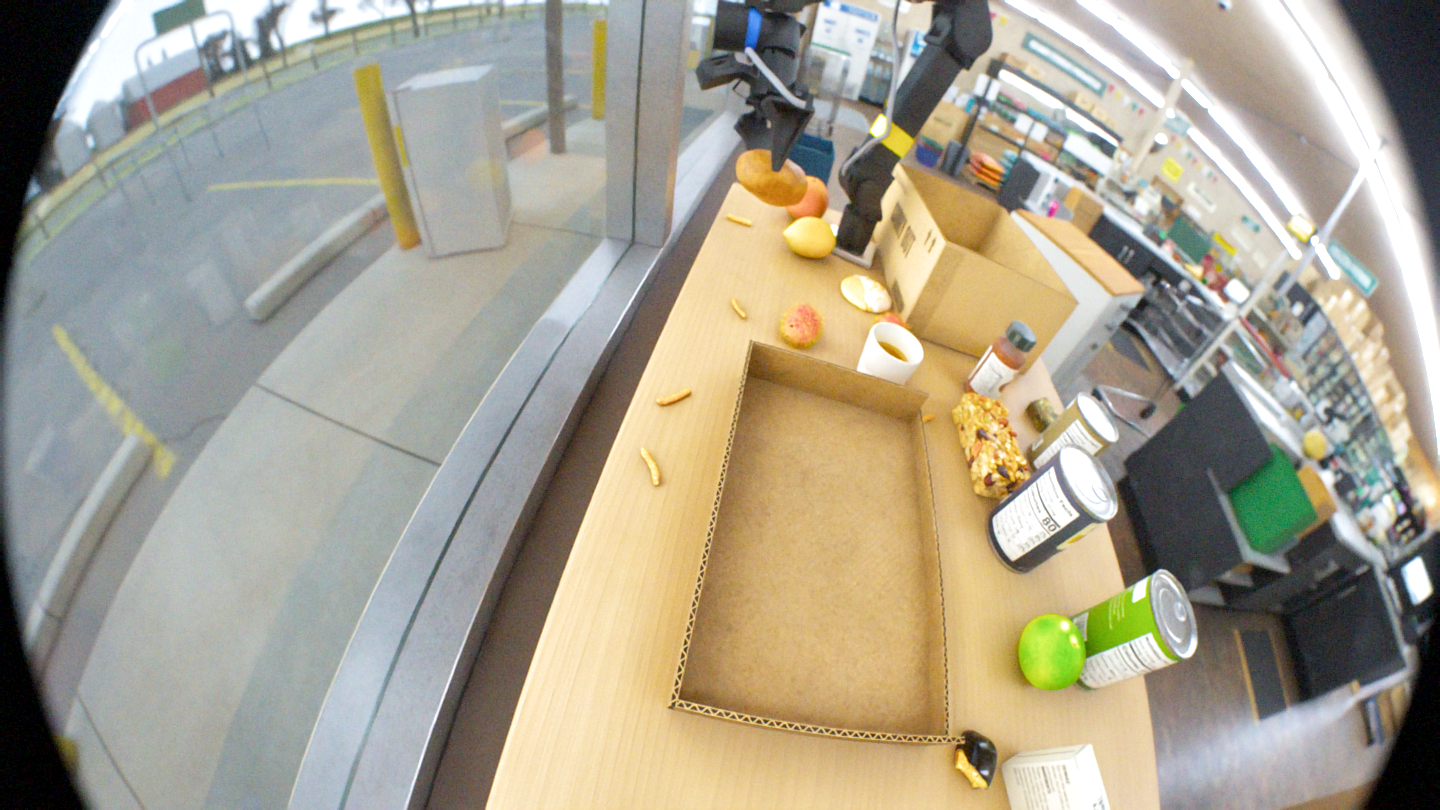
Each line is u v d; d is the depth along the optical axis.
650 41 0.431
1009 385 0.519
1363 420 0.757
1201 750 0.855
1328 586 0.901
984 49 0.371
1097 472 0.287
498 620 0.327
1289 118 1.463
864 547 0.325
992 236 0.663
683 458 0.358
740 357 0.447
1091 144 6.871
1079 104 6.111
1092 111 6.093
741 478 0.346
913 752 0.237
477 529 0.342
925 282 0.474
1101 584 0.342
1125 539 1.495
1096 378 2.346
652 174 0.577
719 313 0.488
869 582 0.307
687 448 0.365
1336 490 0.873
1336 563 0.731
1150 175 6.753
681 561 0.303
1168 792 0.775
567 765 0.206
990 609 0.313
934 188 0.643
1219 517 1.039
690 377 0.417
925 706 0.252
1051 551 0.300
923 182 0.640
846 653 0.271
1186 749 0.870
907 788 0.222
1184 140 5.701
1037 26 5.585
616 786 0.204
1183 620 0.205
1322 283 2.570
